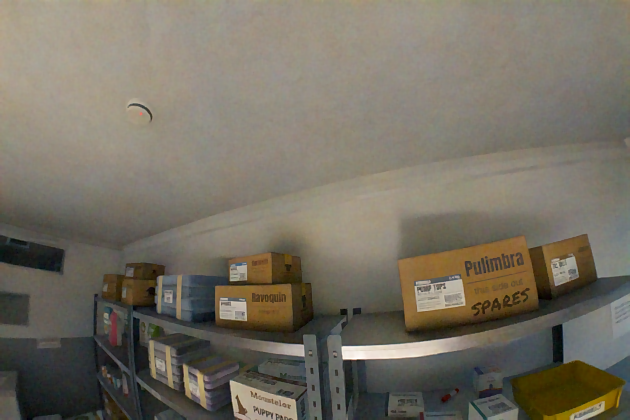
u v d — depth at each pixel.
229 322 0.626
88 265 1.537
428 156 0.828
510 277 0.347
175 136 0.583
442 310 0.410
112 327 1.021
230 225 1.212
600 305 0.178
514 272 0.344
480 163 0.779
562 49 0.197
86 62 0.223
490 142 0.685
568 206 0.536
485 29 0.254
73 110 0.320
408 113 0.581
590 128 0.408
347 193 0.953
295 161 0.842
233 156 0.757
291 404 0.440
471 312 0.374
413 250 0.815
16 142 0.264
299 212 1.085
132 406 0.742
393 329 0.488
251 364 0.891
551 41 0.197
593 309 0.187
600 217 0.430
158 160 0.685
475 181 0.772
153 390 0.598
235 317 0.625
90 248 1.594
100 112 0.377
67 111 0.310
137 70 0.314
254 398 0.490
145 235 1.693
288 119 0.601
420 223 0.833
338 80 0.465
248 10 0.261
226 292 0.663
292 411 0.432
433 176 0.813
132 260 1.807
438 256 0.447
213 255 1.253
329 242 0.973
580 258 0.300
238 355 0.983
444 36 0.305
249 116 0.567
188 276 0.734
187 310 0.701
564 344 0.408
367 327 0.556
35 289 0.877
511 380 0.386
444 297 0.414
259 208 1.203
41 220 0.920
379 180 0.962
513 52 0.282
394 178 0.935
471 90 0.448
